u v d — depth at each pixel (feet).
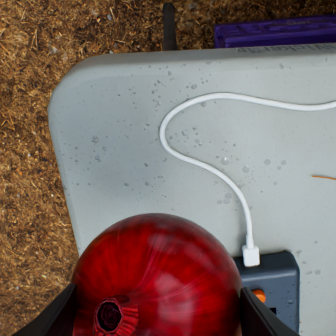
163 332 0.399
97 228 0.901
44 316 0.361
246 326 0.420
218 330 0.417
